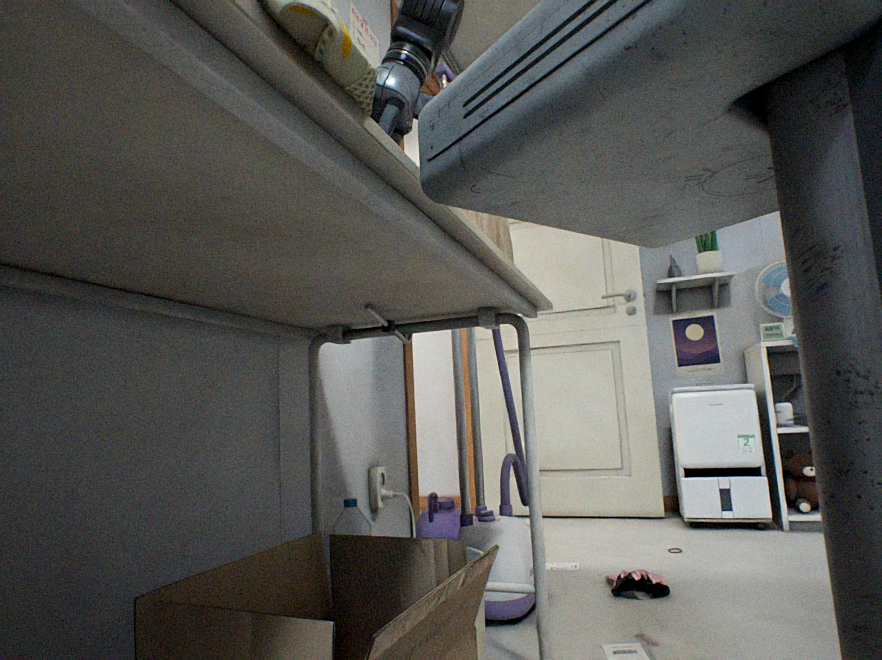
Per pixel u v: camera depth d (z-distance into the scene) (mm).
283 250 678
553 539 2125
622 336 2520
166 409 960
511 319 1127
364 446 1618
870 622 235
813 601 1359
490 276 817
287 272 781
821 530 2039
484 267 789
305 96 356
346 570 869
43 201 495
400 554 834
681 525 2247
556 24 287
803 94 262
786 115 271
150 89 339
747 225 2579
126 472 875
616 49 257
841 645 255
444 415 2972
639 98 276
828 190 251
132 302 840
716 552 1828
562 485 2538
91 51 303
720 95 277
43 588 743
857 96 243
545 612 1047
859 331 240
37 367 761
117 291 817
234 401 1122
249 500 1137
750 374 2407
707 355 2576
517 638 1226
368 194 466
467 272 749
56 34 288
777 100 277
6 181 452
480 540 1349
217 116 373
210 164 442
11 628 703
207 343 1066
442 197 395
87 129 380
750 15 221
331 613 875
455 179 372
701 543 1951
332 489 1435
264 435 1201
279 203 530
